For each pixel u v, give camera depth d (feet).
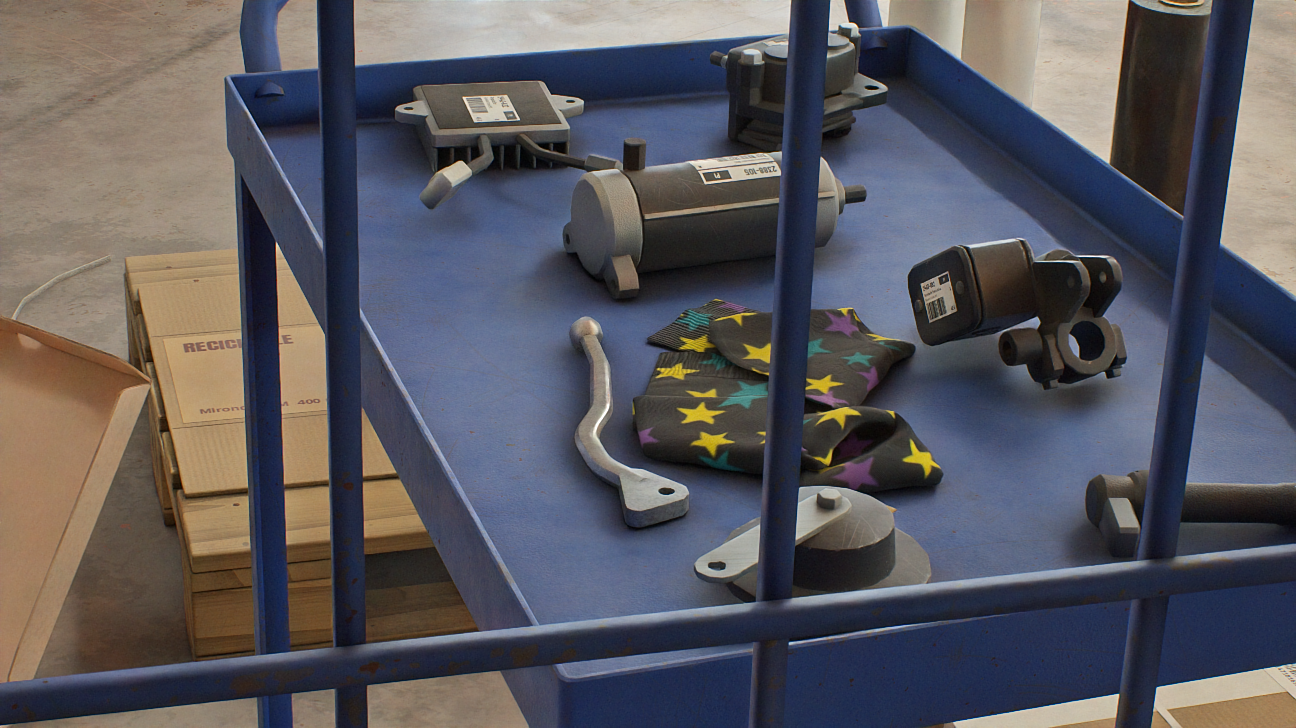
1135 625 1.022
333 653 0.914
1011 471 4.001
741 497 3.890
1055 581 0.979
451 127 5.135
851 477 3.876
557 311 4.529
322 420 8.972
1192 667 3.488
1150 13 8.426
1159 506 0.993
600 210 4.568
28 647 7.838
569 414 4.140
